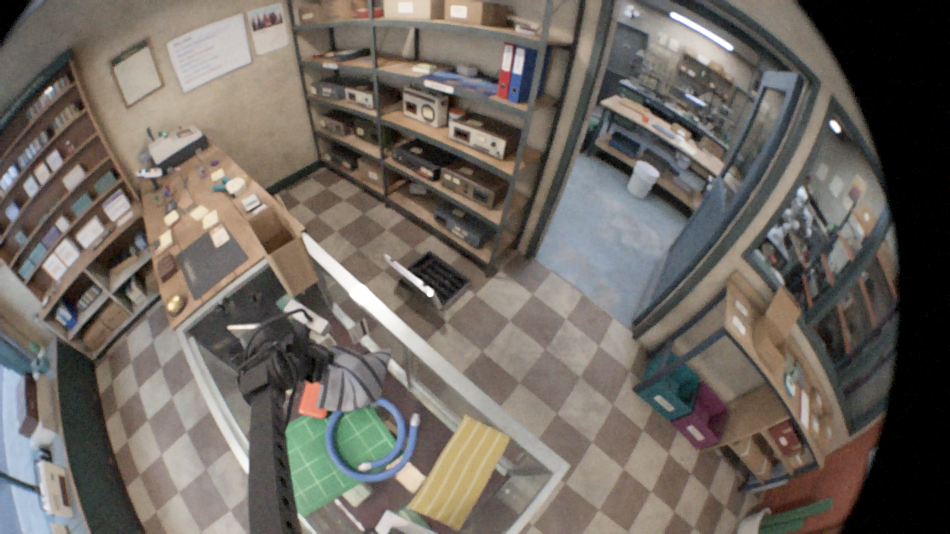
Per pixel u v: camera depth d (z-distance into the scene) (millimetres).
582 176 2920
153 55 1023
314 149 2734
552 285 2070
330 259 978
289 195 2698
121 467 1226
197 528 1122
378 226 2406
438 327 1895
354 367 650
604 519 1175
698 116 3576
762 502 823
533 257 2218
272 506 186
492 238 2132
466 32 981
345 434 664
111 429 1368
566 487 1318
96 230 1377
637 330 1766
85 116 874
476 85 1277
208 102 1643
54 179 889
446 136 1622
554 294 2025
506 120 1573
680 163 3419
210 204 1189
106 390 1535
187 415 1523
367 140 2280
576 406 1578
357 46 1893
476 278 2105
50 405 854
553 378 1685
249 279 956
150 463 1298
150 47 958
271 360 410
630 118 2404
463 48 1387
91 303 1491
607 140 3161
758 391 974
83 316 1423
